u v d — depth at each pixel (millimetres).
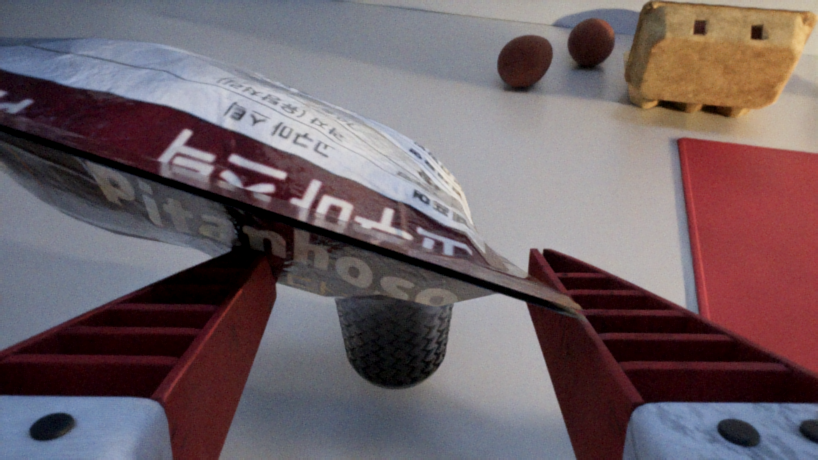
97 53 138
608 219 553
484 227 543
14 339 437
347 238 102
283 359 422
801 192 584
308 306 464
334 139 136
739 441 71
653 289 479
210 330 96
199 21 974
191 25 959
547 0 943
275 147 124
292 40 908
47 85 124
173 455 81
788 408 78
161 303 115
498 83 787
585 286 126
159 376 87
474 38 916
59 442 69
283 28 949
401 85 782
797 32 587
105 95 124
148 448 73
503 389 403
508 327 447
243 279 119
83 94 123
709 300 467
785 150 648
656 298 114
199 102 127
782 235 531
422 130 686
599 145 660
